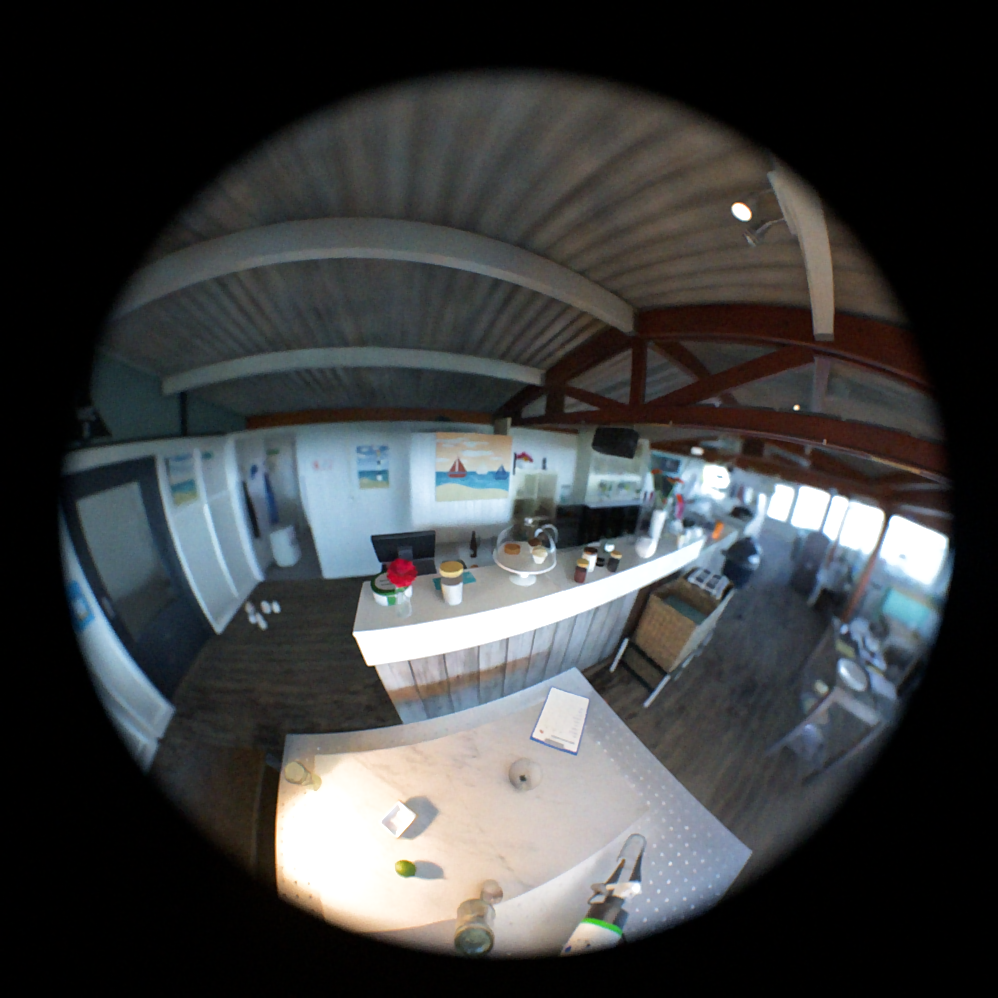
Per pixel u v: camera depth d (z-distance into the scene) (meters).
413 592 0.991
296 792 0.298
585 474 3.640
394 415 2.949
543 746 0.705
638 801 0.413
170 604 0.747
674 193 0.210
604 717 0.821
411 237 0.530
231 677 0.940
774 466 2.501
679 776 0.735
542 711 0.873
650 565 1.451
